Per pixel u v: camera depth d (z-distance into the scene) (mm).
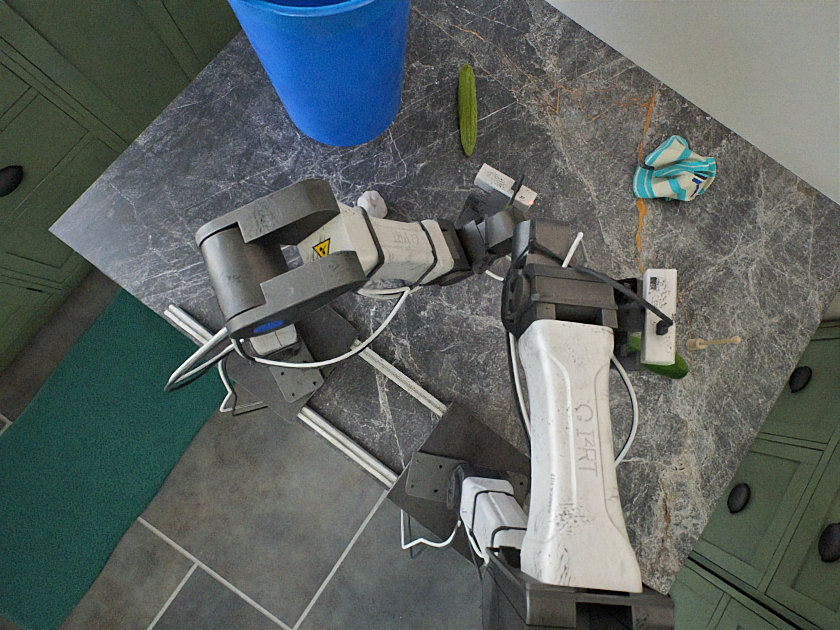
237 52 805
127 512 1378
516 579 259
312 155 783
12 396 1417
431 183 789
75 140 1121
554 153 813
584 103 833
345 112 678
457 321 753
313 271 306
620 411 746
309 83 603
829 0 596
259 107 791
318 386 686
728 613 1030
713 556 1201
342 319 714
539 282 334
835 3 595
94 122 1135
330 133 742
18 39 887
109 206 746
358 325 741
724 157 834
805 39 650
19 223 1125
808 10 620
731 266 800
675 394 756
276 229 313
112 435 1413
